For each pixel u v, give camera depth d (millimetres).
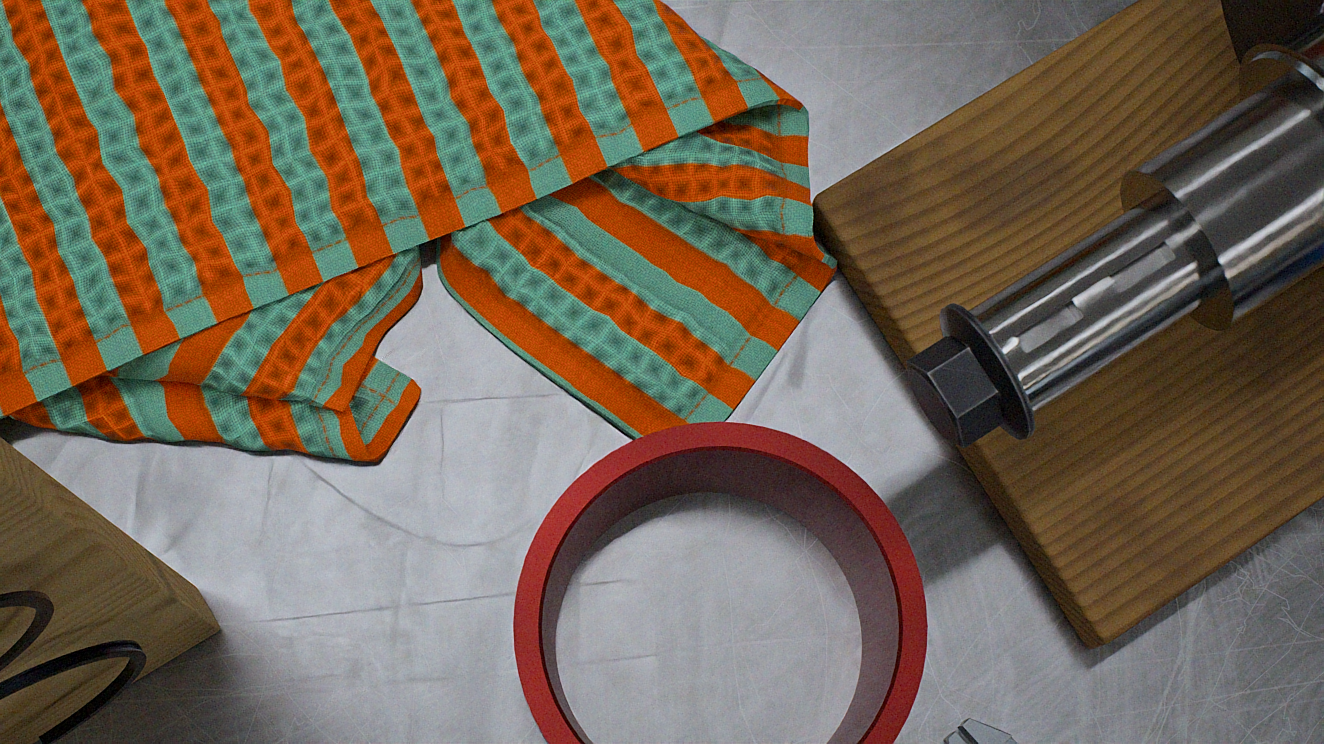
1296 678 643
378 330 661
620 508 637
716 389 658
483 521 654
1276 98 553
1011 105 656
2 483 392
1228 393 638
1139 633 646
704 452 609
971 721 633
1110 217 649
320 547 652
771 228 650
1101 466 634
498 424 659
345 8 654
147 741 641
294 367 642
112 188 633
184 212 635
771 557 651
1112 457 634
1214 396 638
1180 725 641
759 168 657
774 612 648
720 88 658
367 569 651
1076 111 655
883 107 679
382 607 649
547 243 663
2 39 643
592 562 651
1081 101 656
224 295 635
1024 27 684
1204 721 641
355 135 647
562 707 600
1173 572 628
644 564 651
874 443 658
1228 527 630
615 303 663
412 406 656
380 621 648
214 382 641
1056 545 629
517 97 656
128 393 651
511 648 646
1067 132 654
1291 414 637
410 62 652
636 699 643
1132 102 656
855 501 604
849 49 682
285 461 657
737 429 608
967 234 648
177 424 649
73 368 632
